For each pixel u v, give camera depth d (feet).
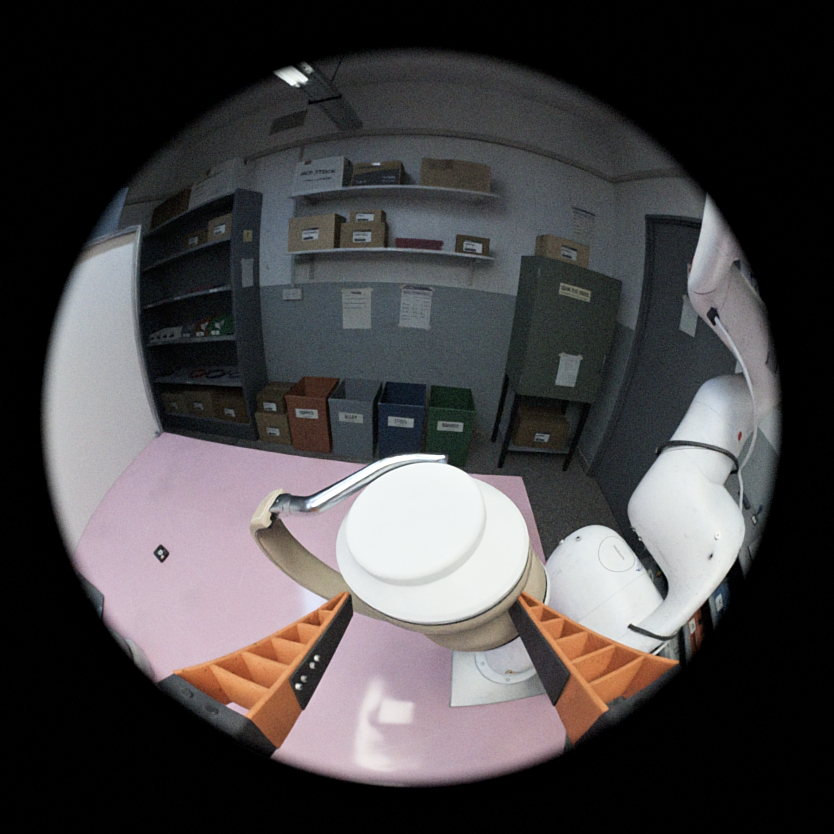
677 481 0.515
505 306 6.340
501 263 5.849
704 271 0.324
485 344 6.842
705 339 2.800
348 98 3.537
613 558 0.620
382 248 5.073
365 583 0.383
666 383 4.090
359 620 1.382
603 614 0.515
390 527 0.405
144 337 5.863
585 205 4.746
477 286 6.177
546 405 7.492
